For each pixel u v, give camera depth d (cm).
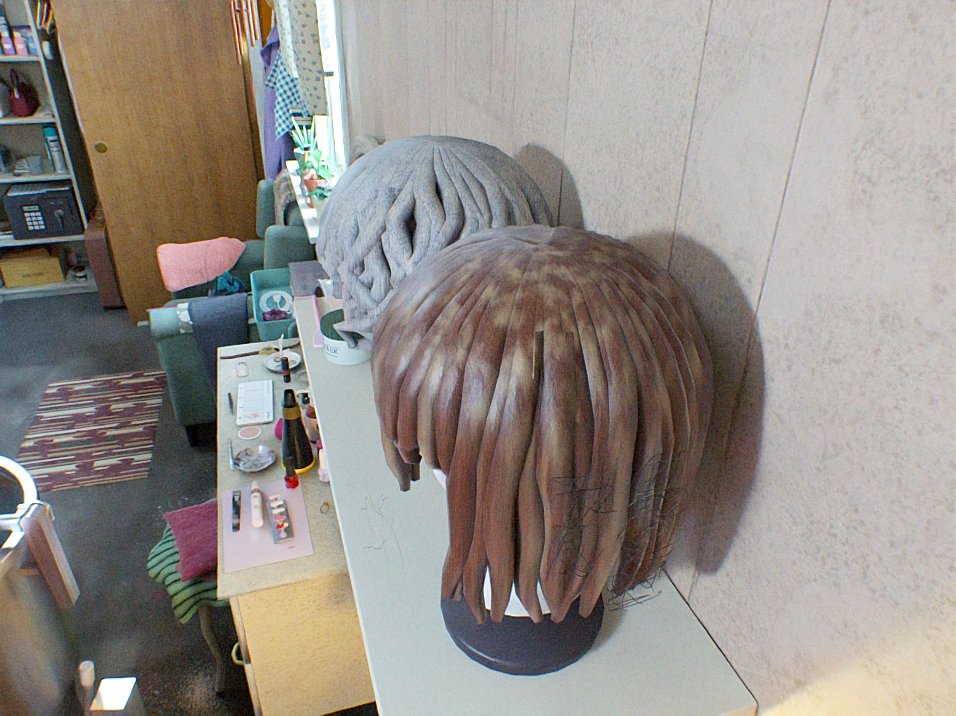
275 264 263.5
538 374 35.7
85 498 266.6
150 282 379.0
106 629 215.9
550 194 71.4
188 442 297.5
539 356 35.8
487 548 39.0
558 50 65.2
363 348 63.1
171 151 351.5
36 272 412.6
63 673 121.8
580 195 64.9
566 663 50.7
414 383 38.0
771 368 43.0
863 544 37.9
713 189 46.1
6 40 357.5
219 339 267.4
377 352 42.1
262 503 155.0
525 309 36.3
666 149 50.6
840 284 37.0
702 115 46.1
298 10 182.2
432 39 105.5
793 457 42.2
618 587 40.5
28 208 392.0
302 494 157.8
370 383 83.8
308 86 191.3
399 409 38.9
